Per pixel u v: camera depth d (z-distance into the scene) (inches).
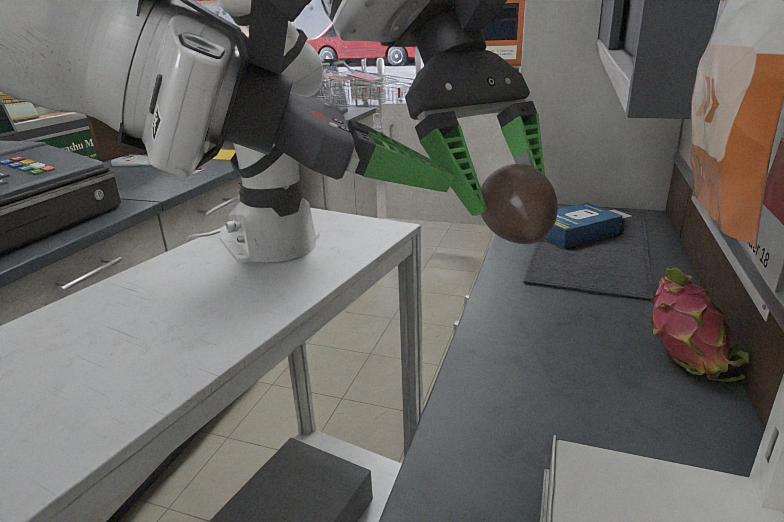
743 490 14.82
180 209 60.04
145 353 28.38
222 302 33.40
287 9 11.45
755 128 7.45
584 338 26.32
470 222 118.54
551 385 23.05
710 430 20.19
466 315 28.83
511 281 32.37
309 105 13.90
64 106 11.91
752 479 15.10
